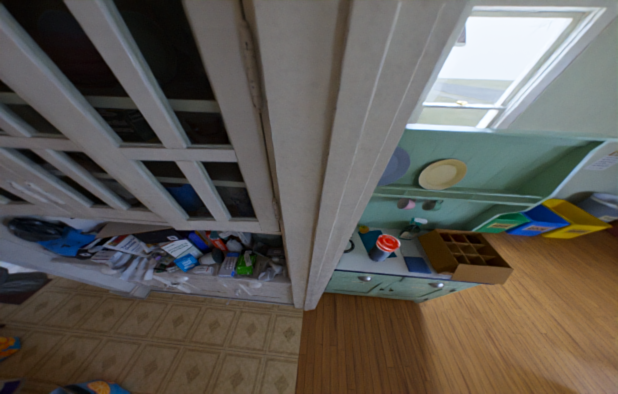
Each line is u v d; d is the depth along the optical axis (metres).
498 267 0.861
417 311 1.505
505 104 1.624
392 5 0.129
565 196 2.327
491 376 1.195
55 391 0.919
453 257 0.907
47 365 1.188
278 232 0.513
